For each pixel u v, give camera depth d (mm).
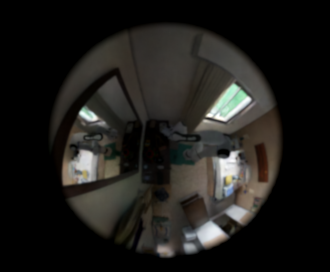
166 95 838
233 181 990
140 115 855
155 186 1110
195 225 645
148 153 679
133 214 258
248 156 1139
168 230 422
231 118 1227
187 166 1708
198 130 1978
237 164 1171
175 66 424
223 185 984
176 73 508
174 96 853
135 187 583
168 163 928
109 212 136
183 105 1026
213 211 1037
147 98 875
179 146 1011
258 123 728
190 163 919
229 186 868
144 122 1084
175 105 1037
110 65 140
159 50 251
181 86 679
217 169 1264
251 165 931
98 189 152
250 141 1108
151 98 882
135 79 496
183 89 722
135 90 569
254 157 871
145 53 266
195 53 217
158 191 969
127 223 165
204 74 396
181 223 943
